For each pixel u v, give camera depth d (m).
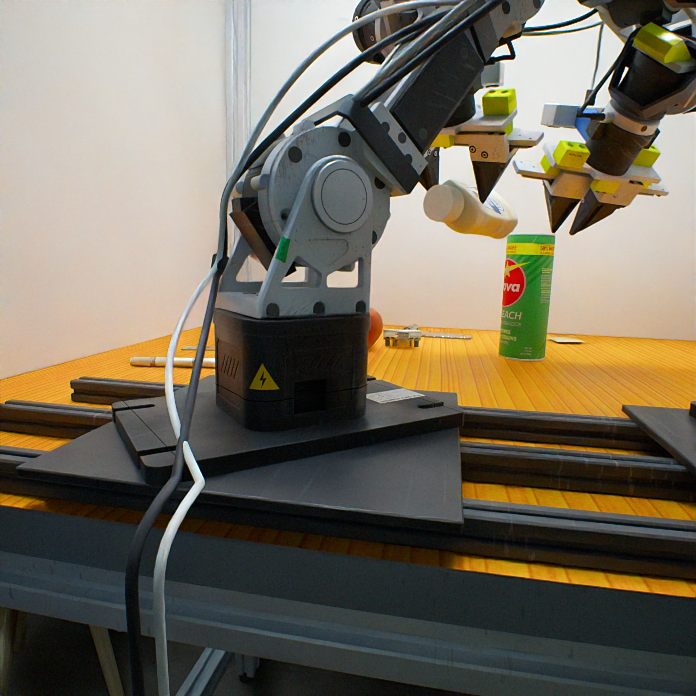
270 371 0.294
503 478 0.321
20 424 0.387
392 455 0.296
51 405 0.394
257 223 0.306
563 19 0.937
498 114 0.544
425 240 1.052
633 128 0.533
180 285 0.915
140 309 0.798
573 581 0.224
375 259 1.078
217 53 0.995
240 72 1.029
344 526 0.253
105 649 1.170
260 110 1.074
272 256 0.314
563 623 0.227
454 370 0.658
